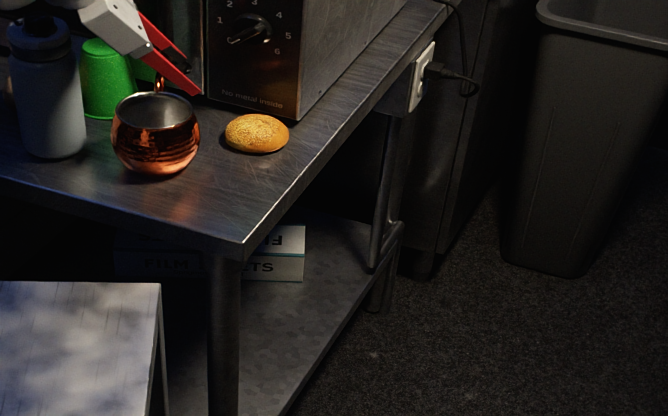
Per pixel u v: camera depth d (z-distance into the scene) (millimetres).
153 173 1378
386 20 1673
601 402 2264
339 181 2298
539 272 2552
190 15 1416
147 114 1419
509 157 2882
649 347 2390
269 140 1434
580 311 2462
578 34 2038
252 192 1387
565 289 2514
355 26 1546
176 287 2105
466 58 1823
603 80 2095
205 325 2034
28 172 1394
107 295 1238
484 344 2370
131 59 1506
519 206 2418
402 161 2079
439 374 2298
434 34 1961
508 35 2071
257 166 1428
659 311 2476
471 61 1974
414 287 2492
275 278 2122
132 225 1363
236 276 1436
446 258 2572
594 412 2243
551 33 2060
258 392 1919
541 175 2326
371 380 2276
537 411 2237
